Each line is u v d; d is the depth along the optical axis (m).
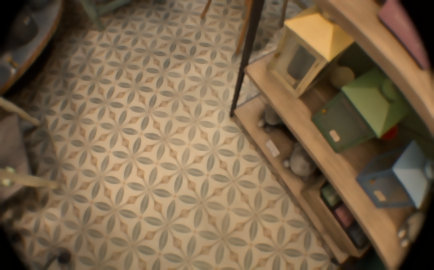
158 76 1.252
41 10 1.077
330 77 0.693
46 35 1.006
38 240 0.916
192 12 1.446
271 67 0.695
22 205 0.973
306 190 0.878
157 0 1.493
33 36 0.981
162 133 1.126
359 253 0.721
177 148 1.098
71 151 1.084
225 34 1.373
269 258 0.920
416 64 0.284
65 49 1.332
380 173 0.488
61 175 1.037
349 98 0.471
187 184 1.034
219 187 1.031
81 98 1.197
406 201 0.448
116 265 0.898
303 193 0.898
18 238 0.884
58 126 1.133
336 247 0.845
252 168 1.066
